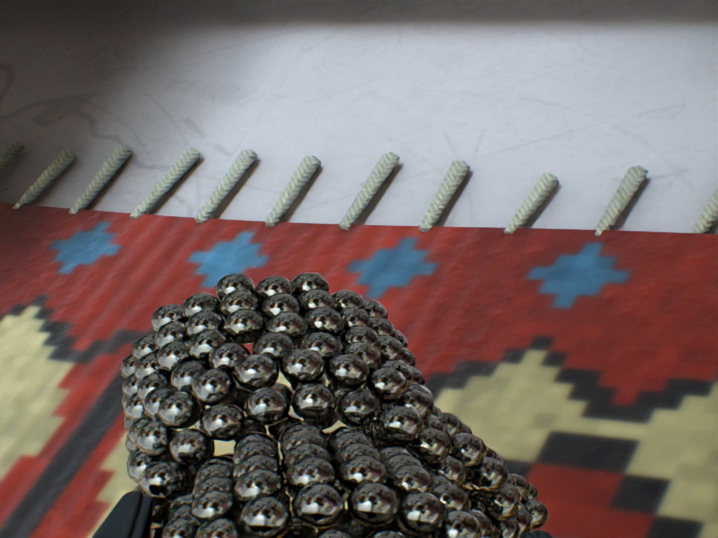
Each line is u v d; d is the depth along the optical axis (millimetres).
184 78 610
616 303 416
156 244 515
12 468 447
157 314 177
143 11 672
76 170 582
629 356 399
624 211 456
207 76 605
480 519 146
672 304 408
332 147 535
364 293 458
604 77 515
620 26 536
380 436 159
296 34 609
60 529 421
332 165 527
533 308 426
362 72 569
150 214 540
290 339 163
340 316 170
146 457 162
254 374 157
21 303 512
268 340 161
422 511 136
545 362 408
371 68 569
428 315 440
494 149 503
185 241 511
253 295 173
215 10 649
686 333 398
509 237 455
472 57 552
